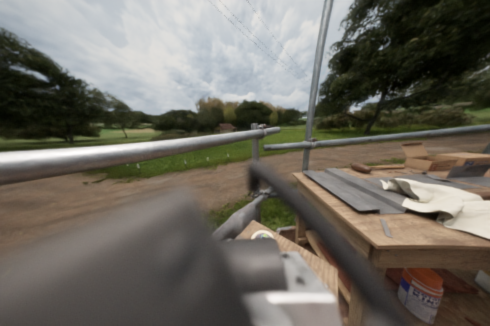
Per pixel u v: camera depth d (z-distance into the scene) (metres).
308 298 0.084
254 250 0.102
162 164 12.411
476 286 0.895
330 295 0.086
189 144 0.411
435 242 0.467
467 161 0.978
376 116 23.600
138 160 0.326
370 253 0.509
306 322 0.081
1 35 25.159
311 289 0.089
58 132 35.427
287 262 0.118
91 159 0.271
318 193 0.722
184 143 0.400
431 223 0.536
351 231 0.561
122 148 0.303
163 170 10.553
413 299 0.733
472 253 0.506
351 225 0.522
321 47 0.830
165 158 14.641
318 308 0.083
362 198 0.668
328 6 0.783
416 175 0.900
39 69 26.032
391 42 18.335
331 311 0.083
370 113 29.660
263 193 0.914
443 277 0.886
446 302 0.813
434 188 0.590
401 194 0.704
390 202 0.616
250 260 0.096
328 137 24.735
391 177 0.879
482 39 15.549
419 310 0.732
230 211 5.273
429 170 0.960
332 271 0.458
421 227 0.517
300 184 0.948
